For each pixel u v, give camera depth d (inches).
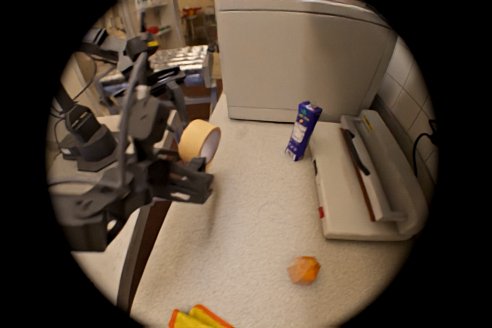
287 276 11.67
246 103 22.22
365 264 11.74
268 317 9.95
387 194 13.75
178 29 96.76
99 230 5.16
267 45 16.88
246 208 15.45
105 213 5.91
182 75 14.28
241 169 18.50
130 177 7.17
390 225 12.17
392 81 18.67
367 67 16.57
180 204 15.84
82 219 4.82
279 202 15.77
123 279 13.13
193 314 9.63
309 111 14.73
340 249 12.71
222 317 10.01
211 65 62.23
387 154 14.36
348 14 13.48
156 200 50.45
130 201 6.92
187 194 9.08
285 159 19.33
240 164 18.99
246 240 13.56
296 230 13.97
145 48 9.88
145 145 7.41
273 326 9.55
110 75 53.81
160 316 9.85
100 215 5.25
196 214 15.15
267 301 10.63
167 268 12.12
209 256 12.77
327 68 17.53
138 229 16.83
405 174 12.64
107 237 6.21
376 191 12.46
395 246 12.33
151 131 6.81
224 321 9.77
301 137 16.73
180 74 14.23
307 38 15.78
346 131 15.75
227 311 10.27
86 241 4.97
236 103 22.44
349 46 15.52
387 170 14.12
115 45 12.16
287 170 18.27
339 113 21.18
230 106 22.96
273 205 15.58
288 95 20.57
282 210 15.23
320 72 17.97
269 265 12.24
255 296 10.88
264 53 17.51
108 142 21.85
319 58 16.95
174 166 8.72
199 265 12.32
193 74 55.75
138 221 16.87
